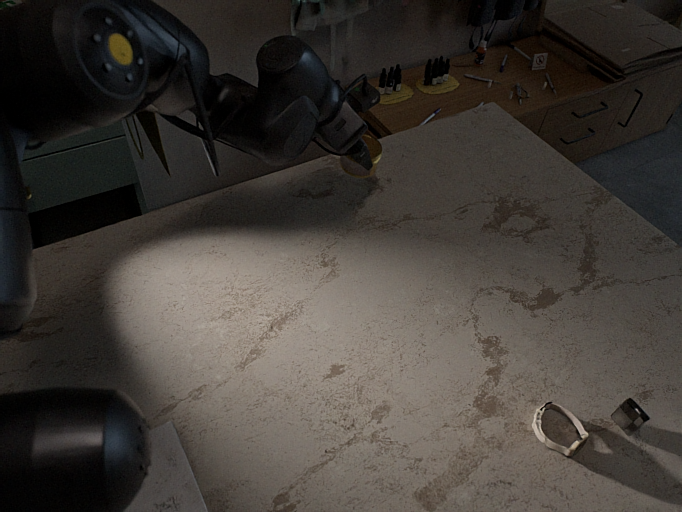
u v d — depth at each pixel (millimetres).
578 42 2153
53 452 382
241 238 1059
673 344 949
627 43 2084
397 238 1081
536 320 967
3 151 409
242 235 1064
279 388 855
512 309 980
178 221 1080
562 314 979
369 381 871
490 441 816
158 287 971
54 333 899
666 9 2782
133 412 431
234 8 1652
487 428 830
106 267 994
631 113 2323
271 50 778
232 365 877
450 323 953
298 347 905
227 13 1652
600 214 1158
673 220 2252
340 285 996
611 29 2166
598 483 784
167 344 896
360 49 1990
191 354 886
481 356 912
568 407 860
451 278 1021
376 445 803
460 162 1249
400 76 1991
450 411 844
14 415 394
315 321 941
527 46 2321
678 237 2188
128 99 453
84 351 880
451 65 2187
